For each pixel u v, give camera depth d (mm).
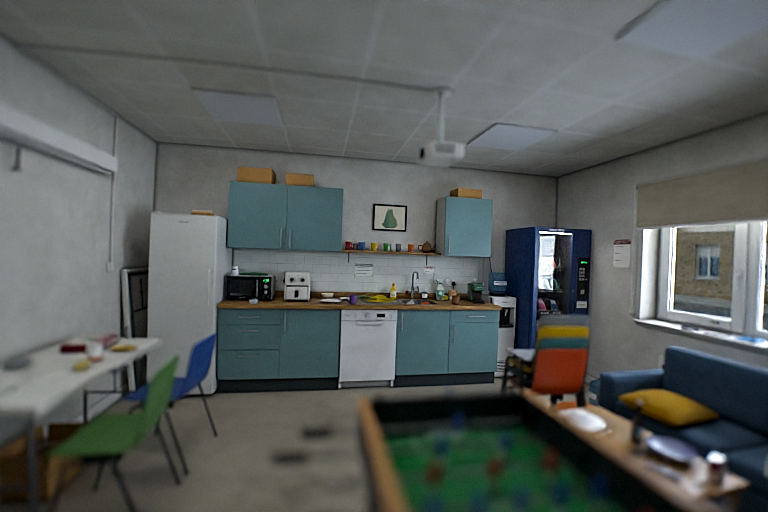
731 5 1385
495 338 3875
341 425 2838
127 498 1534
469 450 1298
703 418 2085
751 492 1645
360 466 2287
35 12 1600
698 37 1613
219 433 2618
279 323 3424
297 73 2176
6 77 1827
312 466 2264
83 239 2573
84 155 2407
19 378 1657
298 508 1873
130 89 2447
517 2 1492
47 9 1581
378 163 4176
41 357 1988
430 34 1750
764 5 1363
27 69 1966
